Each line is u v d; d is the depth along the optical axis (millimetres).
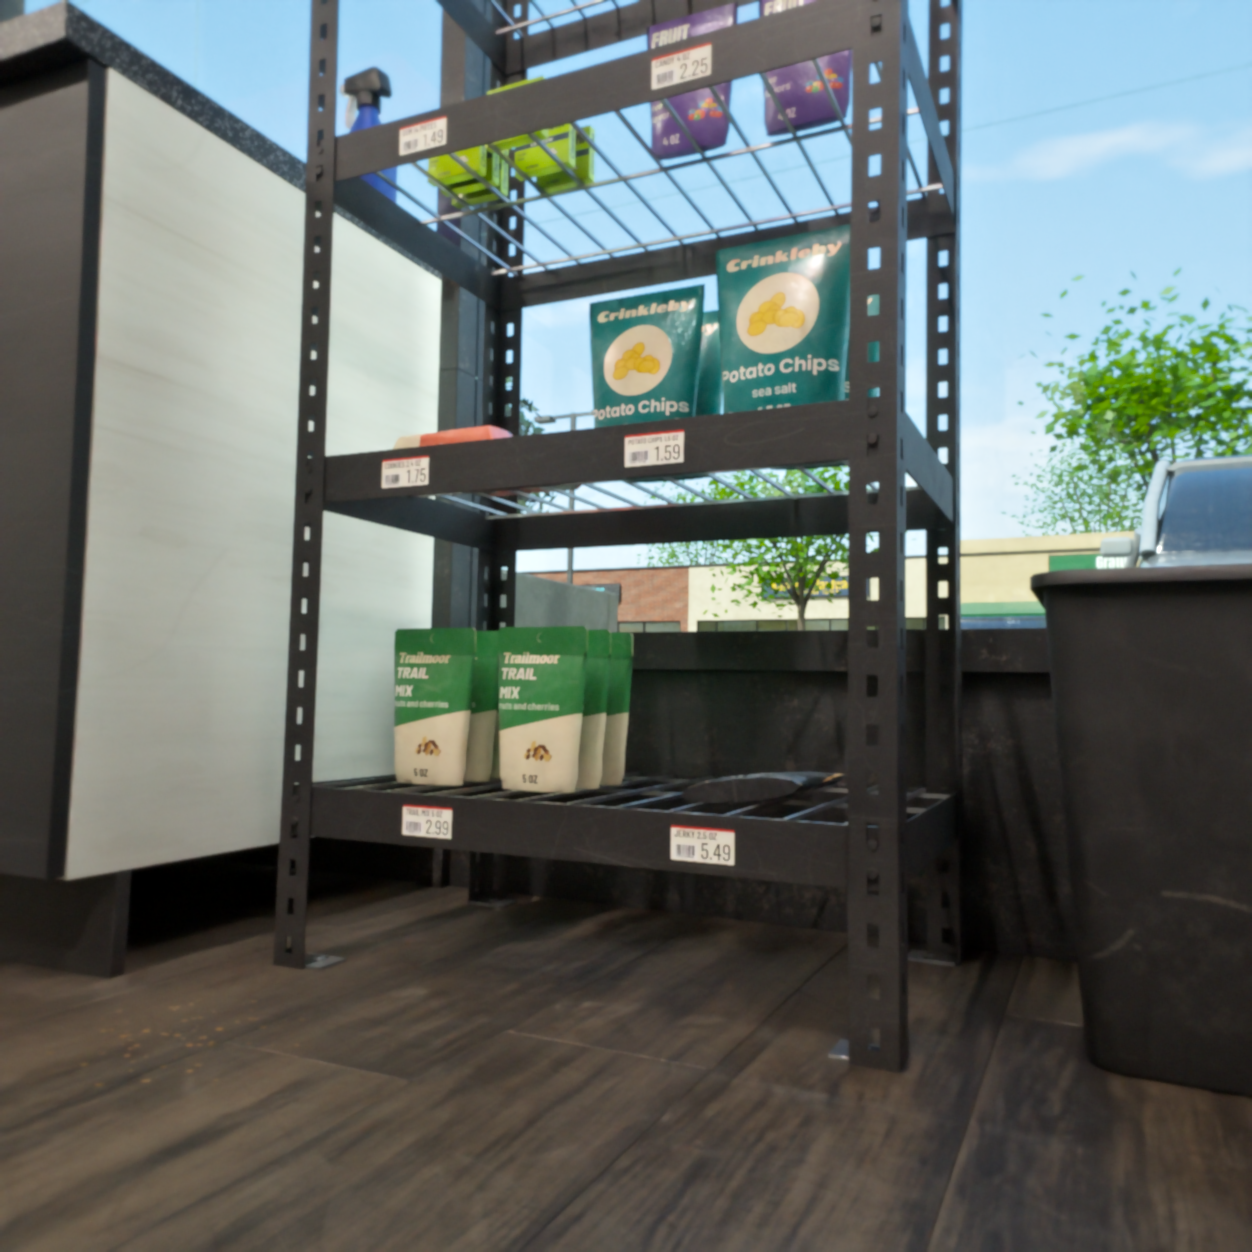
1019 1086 743
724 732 1287
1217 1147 654
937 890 1119
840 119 1021
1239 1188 601
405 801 975
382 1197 564
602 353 1082
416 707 1069
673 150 1092
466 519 1337
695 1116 676
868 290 815
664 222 1246
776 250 947
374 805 991
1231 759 740
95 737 963
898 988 766
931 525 1147
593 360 1091
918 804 1131
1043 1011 922
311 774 1024
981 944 1140
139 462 1010
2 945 1042
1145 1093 738
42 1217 544
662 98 911
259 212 1160
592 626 2128
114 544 984
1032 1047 827
